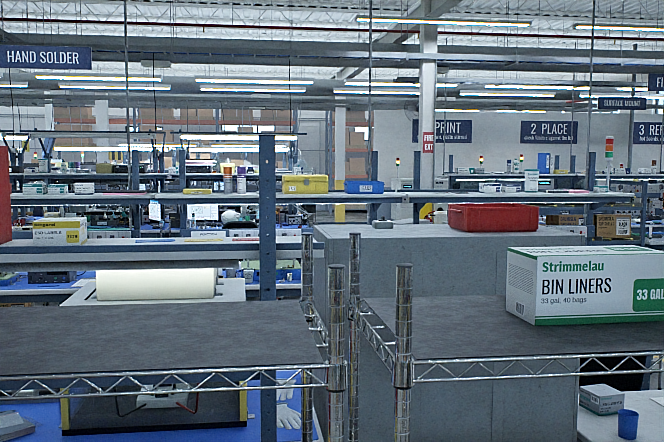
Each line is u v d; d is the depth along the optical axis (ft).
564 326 3.987
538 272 3.958
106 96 44.059
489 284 7.350
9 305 20.858
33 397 3.068
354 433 4.802
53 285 14.175
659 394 9.223
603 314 4.054
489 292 7.359
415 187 17.169
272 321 4.080
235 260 6.584
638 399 9.027
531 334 3.801
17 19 29.047
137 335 3.745
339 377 3.242
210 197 15.375
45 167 27.664
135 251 5.953
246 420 6.791
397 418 3.337
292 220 28.889
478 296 4.850
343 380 3.253
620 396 8.504
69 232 6.293
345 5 38.837
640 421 8.267
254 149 31.376
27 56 20.833
